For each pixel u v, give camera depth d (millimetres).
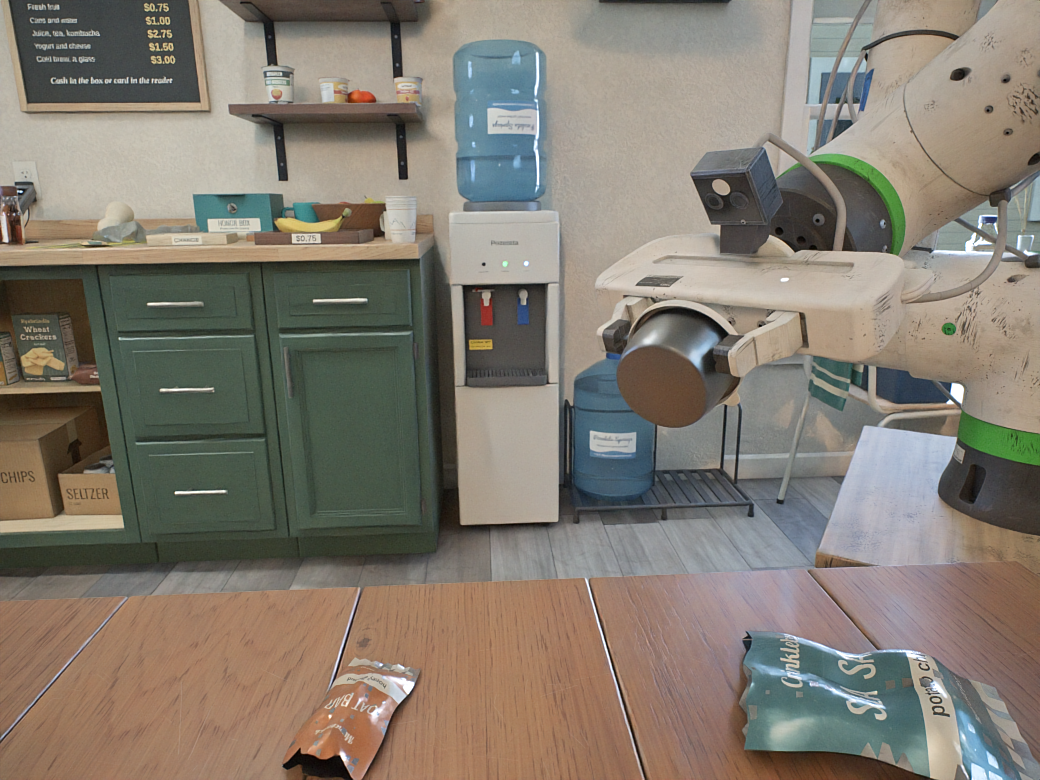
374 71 2179
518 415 2112
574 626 433
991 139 445
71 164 2199
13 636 430
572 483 2599
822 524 2217
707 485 2410
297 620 443
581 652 408
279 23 2131
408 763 329
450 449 2506
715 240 489
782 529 2187
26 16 2074
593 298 2397
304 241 1730
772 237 452
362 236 1763
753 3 2191
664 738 342
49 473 1988
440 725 352
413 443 1882
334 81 2006
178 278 1743
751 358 389
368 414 1865
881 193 472
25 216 2230
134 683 387
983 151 453
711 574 491
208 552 2031
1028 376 643
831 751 317
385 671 375
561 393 2476
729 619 438
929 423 2584
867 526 679
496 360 2167
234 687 382
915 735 314
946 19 742
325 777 321
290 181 2247
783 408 2537
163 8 2089
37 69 2111
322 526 1928
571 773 322
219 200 2049
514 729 349
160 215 2251
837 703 328
